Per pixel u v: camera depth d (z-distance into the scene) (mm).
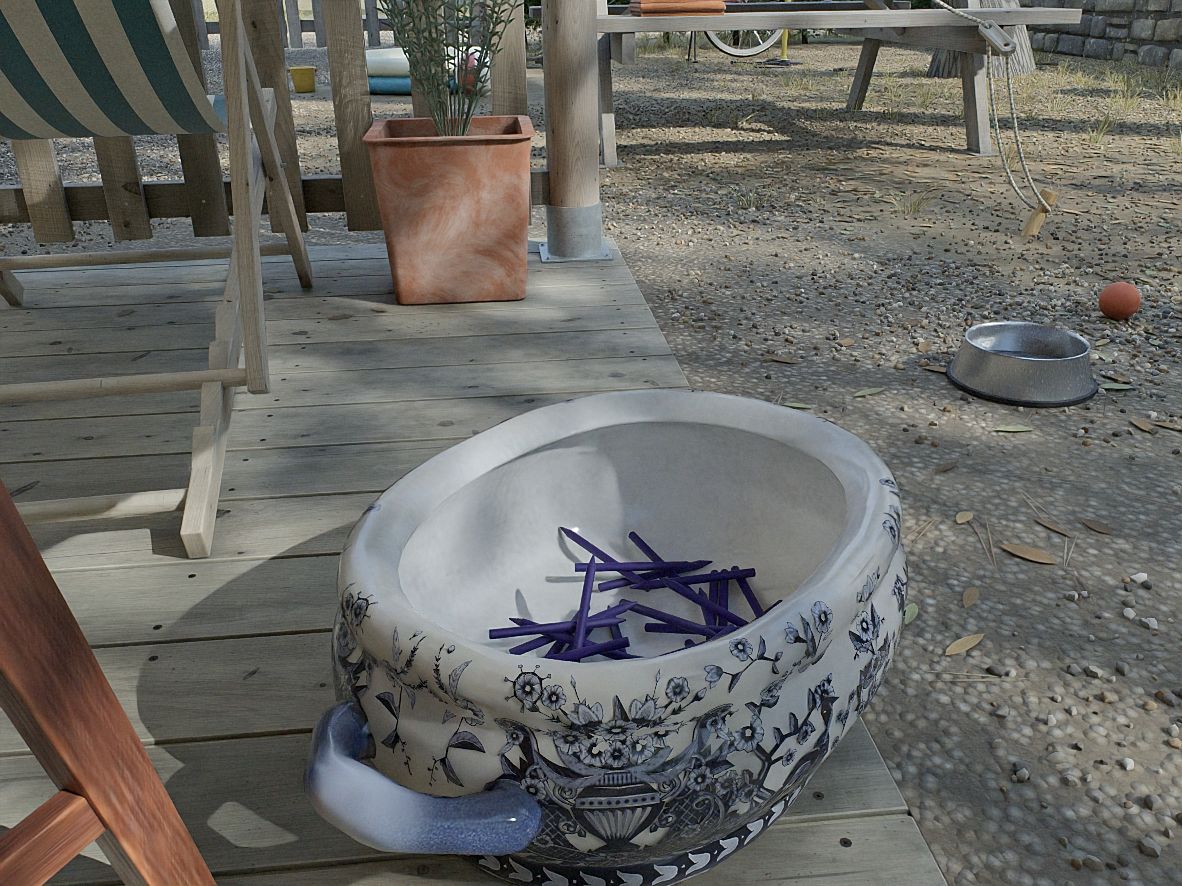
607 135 3176
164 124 1485
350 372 1529
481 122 1949
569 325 1722
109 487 1189
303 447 1291
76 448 1290
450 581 874
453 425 1340
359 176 2027
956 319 1729
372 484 1187
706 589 915
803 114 4324
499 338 1666
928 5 8710
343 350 1622
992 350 1543
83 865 678
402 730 603
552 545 958
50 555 1049
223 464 1138
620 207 2601
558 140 2033
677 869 645
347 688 643
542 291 1914
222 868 674
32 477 1216
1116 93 4871
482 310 1810
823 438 846
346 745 595
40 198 1981
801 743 612
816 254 2135
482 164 1728
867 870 665
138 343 1666
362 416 1372
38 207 1988
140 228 2025
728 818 594
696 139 3665
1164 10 6146
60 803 524
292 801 728
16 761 770
